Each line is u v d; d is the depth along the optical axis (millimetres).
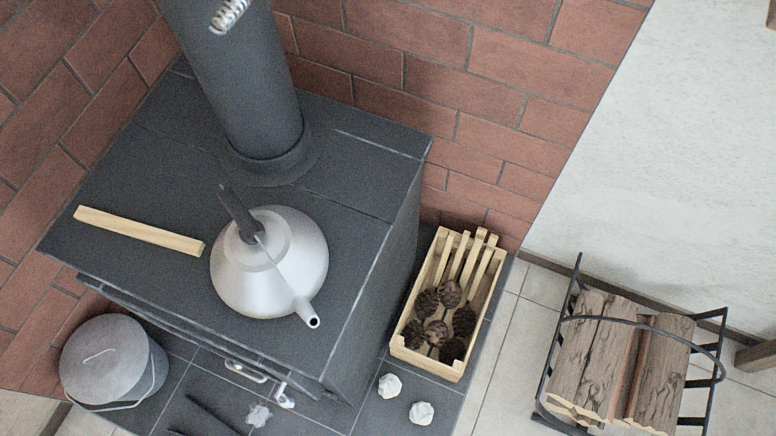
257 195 882
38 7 962
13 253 1107
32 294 1198
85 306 1386
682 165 1010
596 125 1012
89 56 1111
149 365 1361
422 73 1078
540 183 1247
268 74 708
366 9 984
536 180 1243
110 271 829
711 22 737
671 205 1129
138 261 835
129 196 884
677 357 1301
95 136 1209
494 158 1237
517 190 1315
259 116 762
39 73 1014
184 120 947
